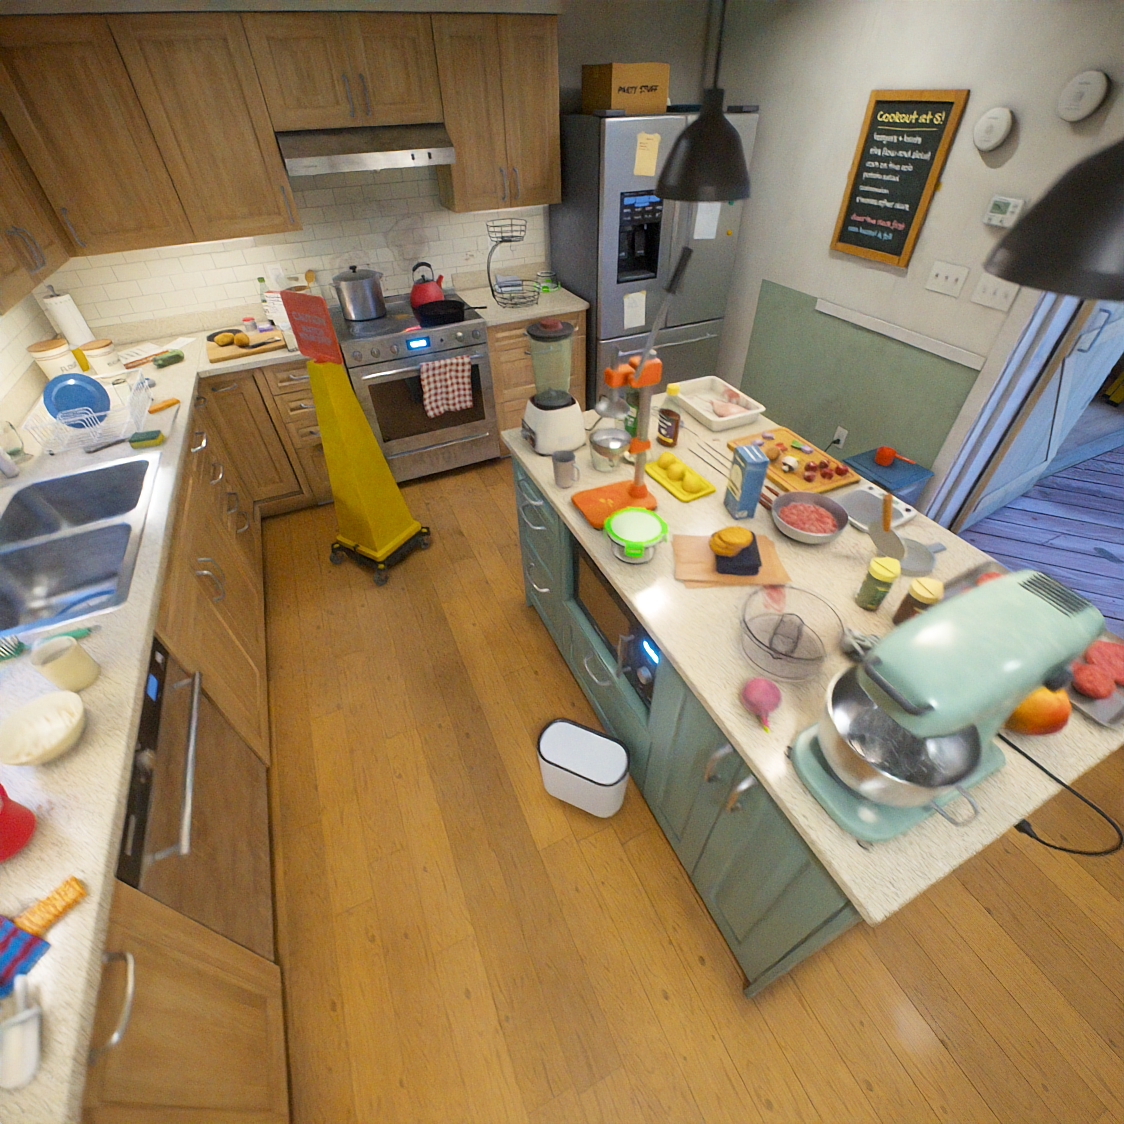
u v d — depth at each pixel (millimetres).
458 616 2434
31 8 1756
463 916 1540
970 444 2390
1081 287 609
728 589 1265
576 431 1727
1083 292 609
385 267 3006
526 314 2877
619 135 2445
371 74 2259
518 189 2730
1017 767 917
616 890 1583
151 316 2682
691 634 1164
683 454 1733
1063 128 1757
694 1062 1290
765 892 1109
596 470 1672
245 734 1665
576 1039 1329
